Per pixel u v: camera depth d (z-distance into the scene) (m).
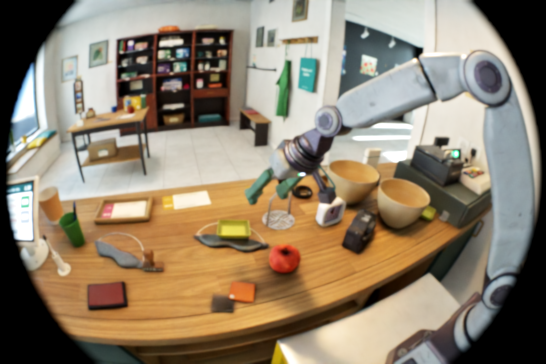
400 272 0.556
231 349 0.724
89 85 3.470
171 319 0.390
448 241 0.649
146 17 3.319
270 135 3.790
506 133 0.165
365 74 5.647
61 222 0.470
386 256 0.598
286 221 0.729
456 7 0.766
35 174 2.163
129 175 2.700
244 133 4.352
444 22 0.905
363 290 0.505
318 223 0.730
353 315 0.526
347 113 0.322
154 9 3.295
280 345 0.448
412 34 4.404
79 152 3.252
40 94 2.591
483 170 0.918
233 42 4.249
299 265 0.572
